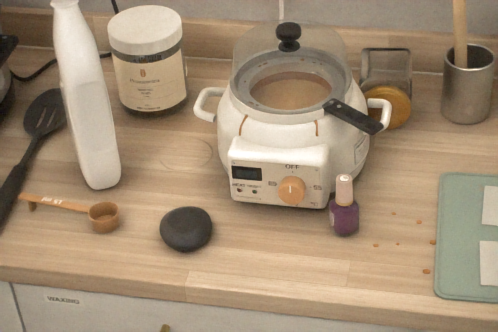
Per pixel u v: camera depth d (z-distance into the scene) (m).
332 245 1.153
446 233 1.153
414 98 1.368
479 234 1.149
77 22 1.134
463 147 1.278
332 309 1.093
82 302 1.187
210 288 1.114
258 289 1.106
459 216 1.174
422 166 1.254
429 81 1.397
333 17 1.410
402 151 1.280
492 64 1.269
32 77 1.457
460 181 1.223
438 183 1.227
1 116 1.365
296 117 1.145
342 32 1.400
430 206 1.195
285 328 1.141
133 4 1.466
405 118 1.298
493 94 1.364
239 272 1.129
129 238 1.183
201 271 1.133
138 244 1.174
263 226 1.186
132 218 1.211
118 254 1.163
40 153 1.322
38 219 1.220
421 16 1.380
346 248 1.148
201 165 1.282
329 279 1.112
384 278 1.108
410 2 1.370
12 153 1.326
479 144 1.281
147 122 1.362
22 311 1.222
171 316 1.169
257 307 1.117
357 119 1.133
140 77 1.324
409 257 1.131
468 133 1.300
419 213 1.187
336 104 1.158
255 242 1.165
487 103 1.306
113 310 1.184
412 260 1.127
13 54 1.518
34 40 1.521
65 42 1.133
